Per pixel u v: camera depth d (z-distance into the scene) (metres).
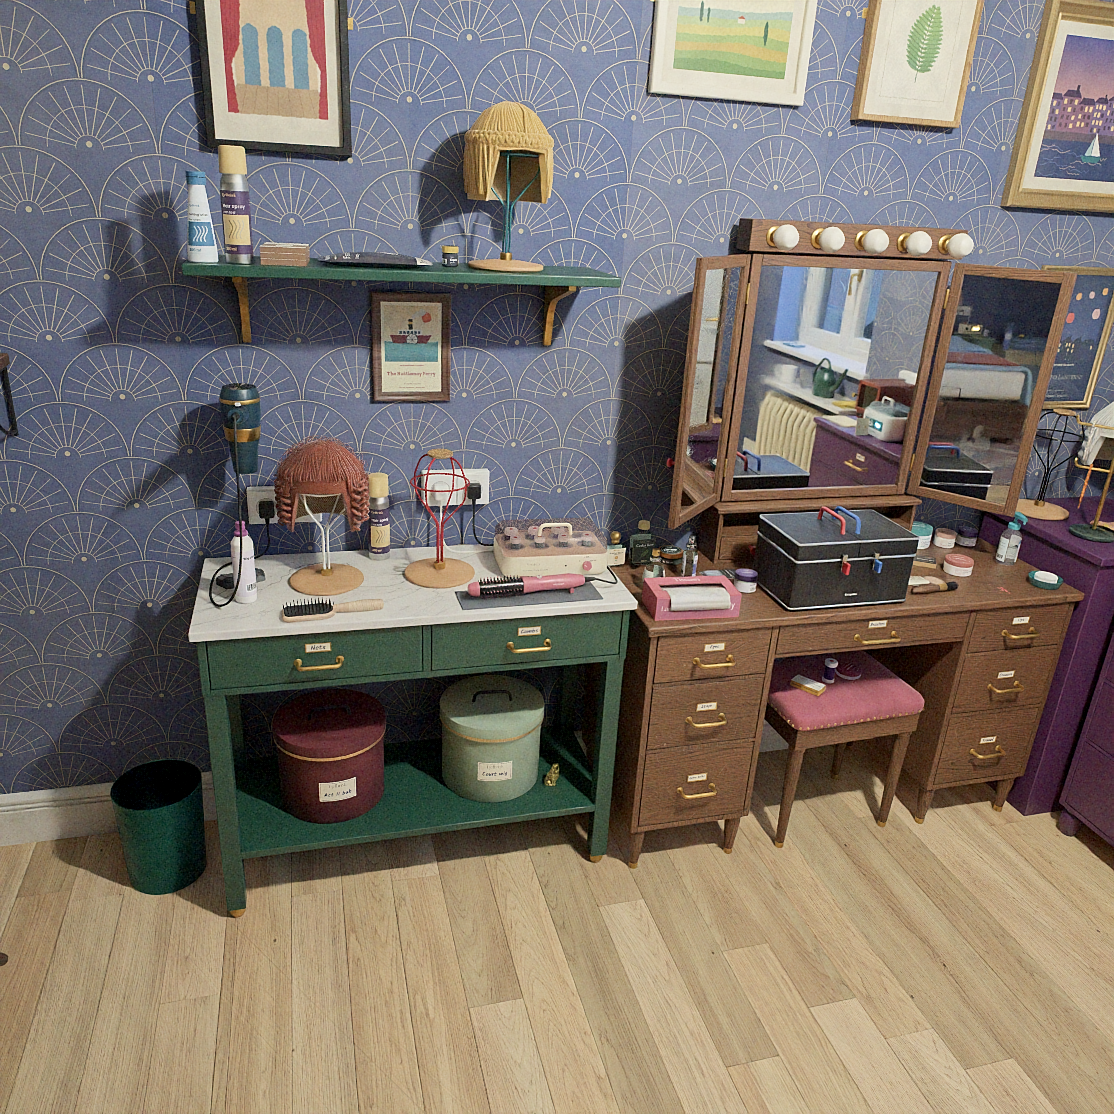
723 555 2.513
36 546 2.142
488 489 2.360
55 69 1.805
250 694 2.436
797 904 2.352
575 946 2.181
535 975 2.094
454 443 2.322
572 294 2.258
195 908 2.228
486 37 1.990
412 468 2.318
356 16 1.909
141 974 2.038
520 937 2.198
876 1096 1.857
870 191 2.366
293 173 1.989
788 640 2.262
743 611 2.237
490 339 2.245
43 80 1.807
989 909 2.373
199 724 2.429
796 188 2.309
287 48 1.888
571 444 2.410
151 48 1.835
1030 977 2.168
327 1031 1.928
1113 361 2.790
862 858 2.531
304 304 2.098
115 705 2.345
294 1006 1.981
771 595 2.337
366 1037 1.920
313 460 1.957
